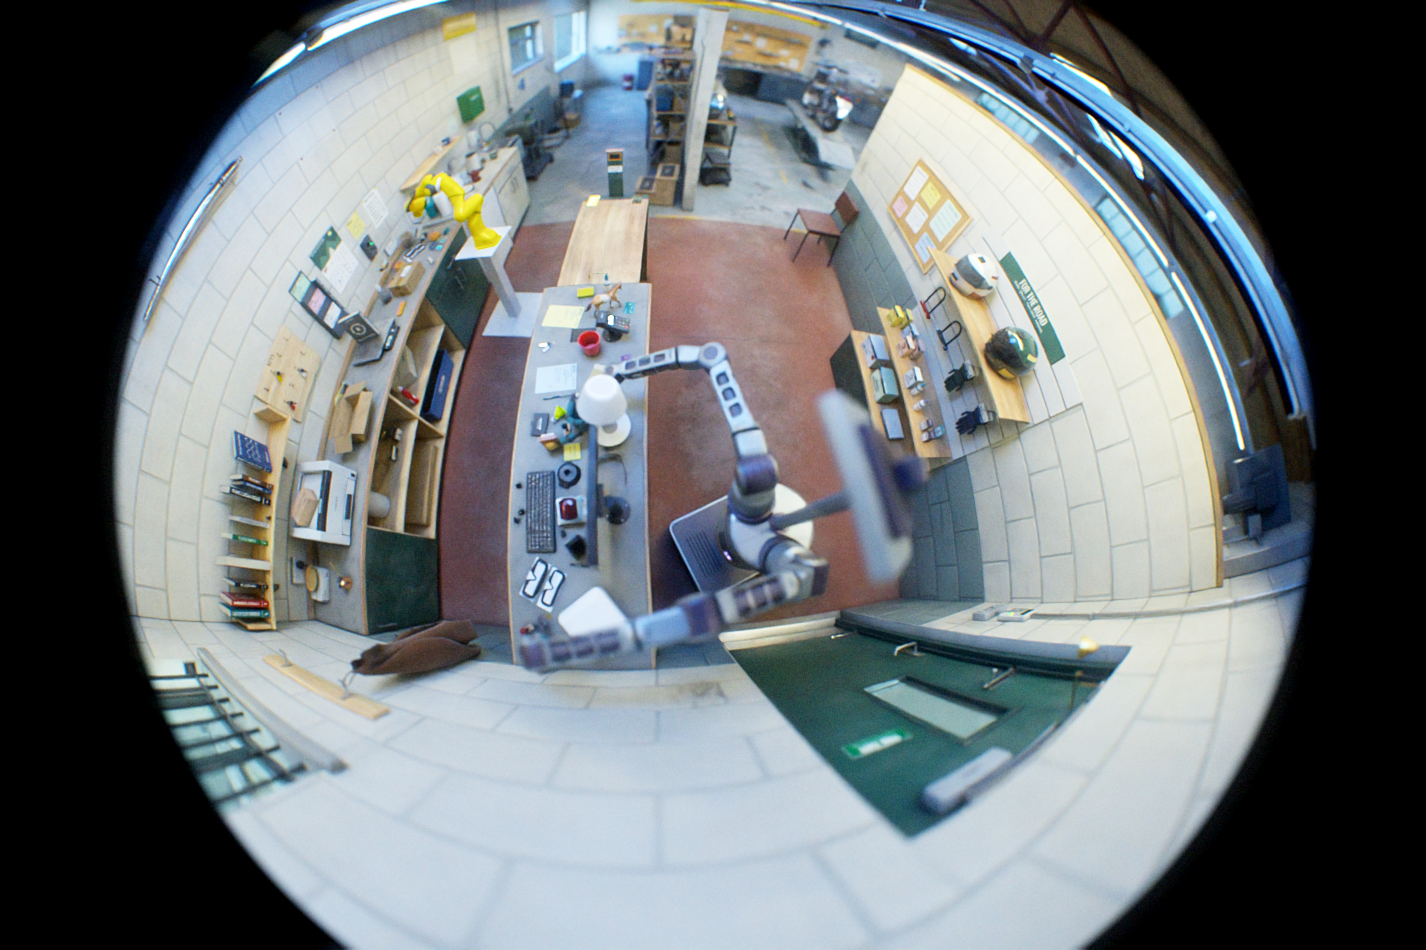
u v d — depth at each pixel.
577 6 1.910
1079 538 1.045
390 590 1.391
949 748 0.579
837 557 2.524
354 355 1.418
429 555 1.872
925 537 2.286
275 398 0.779
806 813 0.390
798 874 0.245
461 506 2.174
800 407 2.794
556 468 1.473
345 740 0.307
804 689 1.244
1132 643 0.427
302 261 0.722
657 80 2.162
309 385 1.050
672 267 2.993
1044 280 1.084
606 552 1.420
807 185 3.852
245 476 0.524
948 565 2.023
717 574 2.089
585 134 3.661
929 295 2.014
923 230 1.900
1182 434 0.469
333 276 1.036
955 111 1.106
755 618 2.322
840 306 3.193
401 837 0.159
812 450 2.712
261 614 0.508
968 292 1.444
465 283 2.146
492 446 2.325
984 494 1.729
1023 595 1.364
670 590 2.287
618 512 1.407
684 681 1.179
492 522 2.193
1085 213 0.666
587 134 3.664
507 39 1.275
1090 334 0.896
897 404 2.433
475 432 2.326
